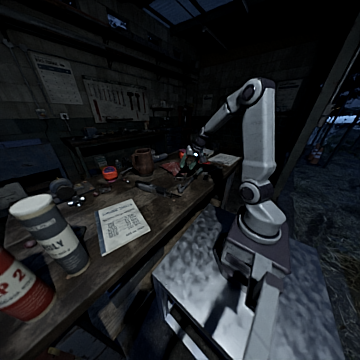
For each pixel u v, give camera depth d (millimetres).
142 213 520
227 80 3528
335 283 979
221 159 1130
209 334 348
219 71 3572
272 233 359
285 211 1699
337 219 1578
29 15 1384
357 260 1134
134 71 2487
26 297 224
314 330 354
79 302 274
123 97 2431
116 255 365
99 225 453
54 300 274
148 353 688
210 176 832
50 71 1679
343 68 915
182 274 477
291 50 2606
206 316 378
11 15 1296
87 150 2306
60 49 1687
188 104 4053
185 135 4469
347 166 3194
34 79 1606
